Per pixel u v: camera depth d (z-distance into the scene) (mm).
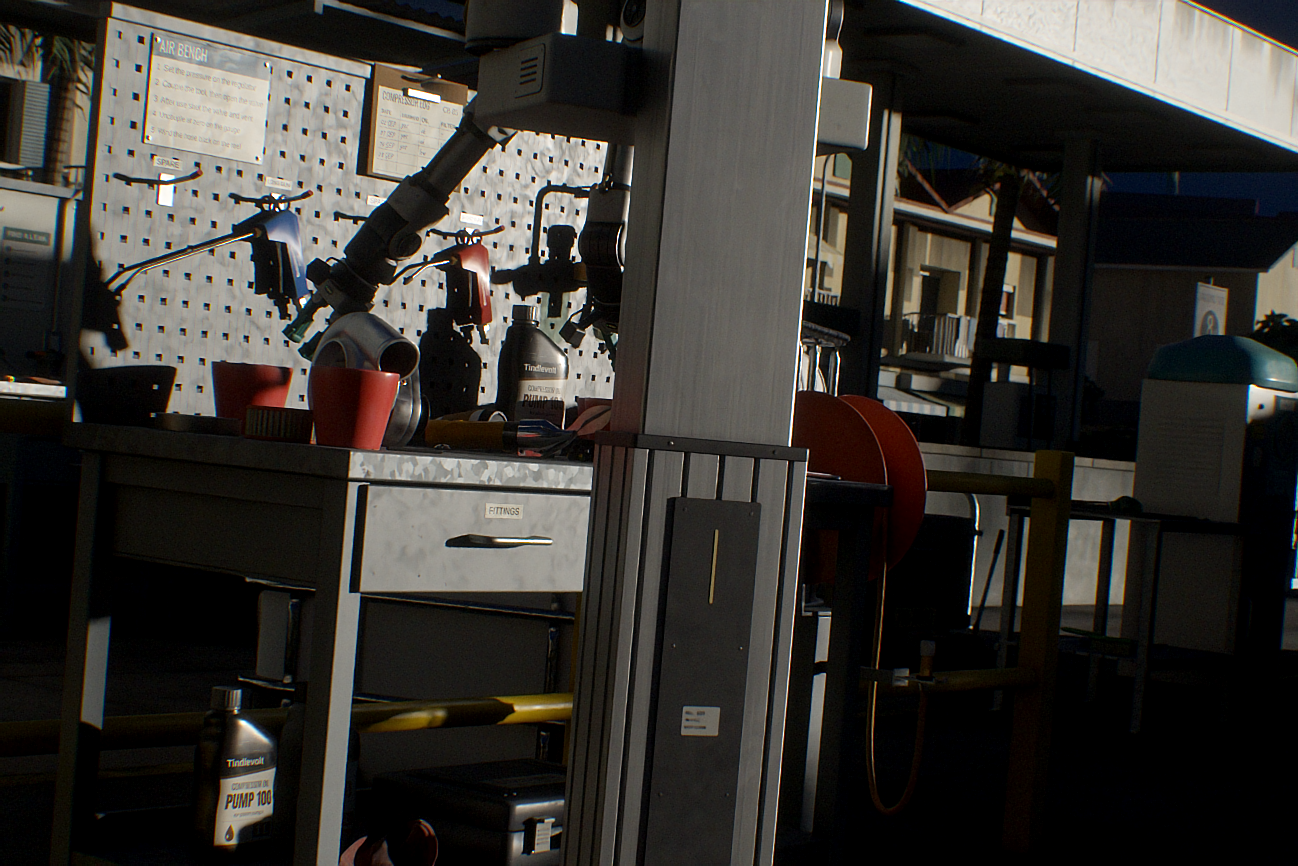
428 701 3729
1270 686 9245
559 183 3703
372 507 2716
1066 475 5311
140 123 3035
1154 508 9104
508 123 2754
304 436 2812
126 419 3053
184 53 3082
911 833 5514
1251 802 6530
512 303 3635
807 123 2594
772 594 2583
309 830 2703
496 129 2994
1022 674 5244
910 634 11694
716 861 2565
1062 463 5292
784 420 2597
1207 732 8267
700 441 2534
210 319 3154
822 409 3854
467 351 3562
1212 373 8946
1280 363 9056
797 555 2595
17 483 7939
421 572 2789
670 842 2539
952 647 10141
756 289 2575
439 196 3014
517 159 3620
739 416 2572
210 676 7421
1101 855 5418
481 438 3159
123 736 3222
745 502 2561
